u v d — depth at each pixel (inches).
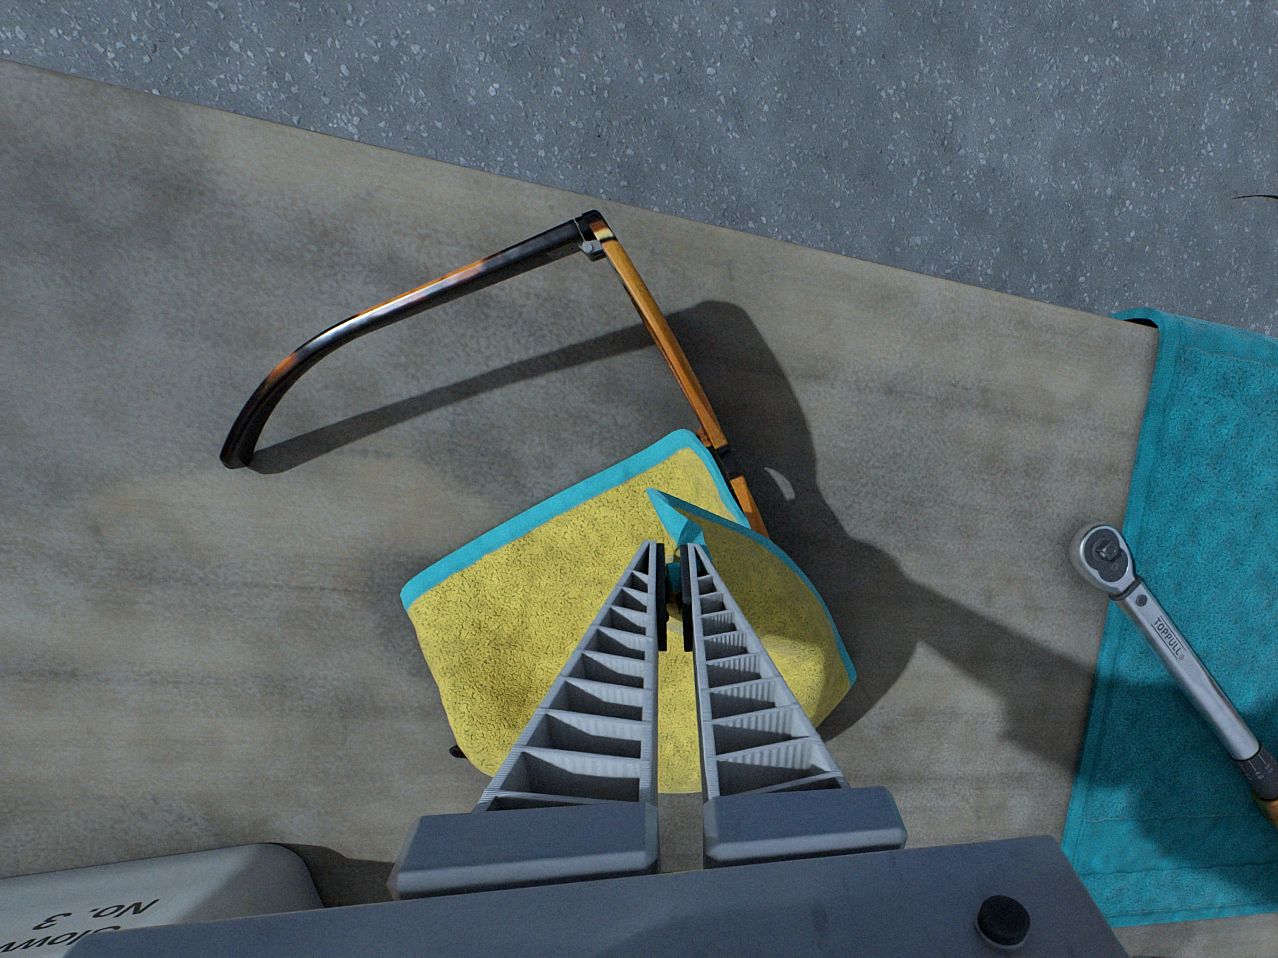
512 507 9.29
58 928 8.15
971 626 11.91
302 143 7.53
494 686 9.49
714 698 4.53
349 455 8.59
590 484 9.40
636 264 8.77
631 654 5.01
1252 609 13.37
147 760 9.08
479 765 9.40
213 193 7.46
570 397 9.05
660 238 8.75
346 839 10.14
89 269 7.39
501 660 9.55
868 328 9.81
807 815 3.47
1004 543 11.55
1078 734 13.38
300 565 8.83
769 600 7.90
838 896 2.85
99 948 2.10
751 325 9.37
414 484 8.89
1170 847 14.97
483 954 2.33
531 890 2.58
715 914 2.66
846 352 9.83
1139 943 15.99
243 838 9.73
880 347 9.94
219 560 8.57
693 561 6.29
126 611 8.48
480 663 9.37
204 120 7.26
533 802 3.37
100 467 7.96
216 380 7.99
